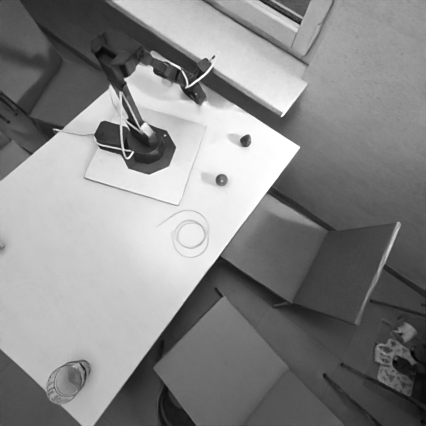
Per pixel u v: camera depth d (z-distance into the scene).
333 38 0.775
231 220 0.937
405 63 0.715
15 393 1.361
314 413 0.816
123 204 0.929
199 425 0.982
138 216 0.920
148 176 0.952
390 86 0.783
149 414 1.365
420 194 1.030
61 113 1.338
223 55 0.958
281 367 1.054
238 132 1.049
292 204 1.737
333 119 0.999
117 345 0.797
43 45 1.306
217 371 1.036
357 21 0.706
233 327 1.087
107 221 0.907
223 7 1.000
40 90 1.346
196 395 1.008
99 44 0.556
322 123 1.047
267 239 1.208
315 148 1.186
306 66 0.966
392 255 1.494
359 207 1.330
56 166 0.957
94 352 0.788
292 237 1.218
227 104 1.087
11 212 0.897
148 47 1.371
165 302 0.841
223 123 1.057
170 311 0.834
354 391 1.456
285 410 0.899
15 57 1.195
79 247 0.876
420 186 1.000
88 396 0.755
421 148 0.877
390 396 1.458
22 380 1.378
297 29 0.882
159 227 0.912
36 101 1.341
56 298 0.825
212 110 1.073
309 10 0.804
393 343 1.536
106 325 0.811
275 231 1.222
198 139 1.012
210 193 0.963
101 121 0.947
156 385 1.404
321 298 0.973
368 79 0.805
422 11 0.618
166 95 1.081
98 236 0.890
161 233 0.907
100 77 1.420
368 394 1.457
